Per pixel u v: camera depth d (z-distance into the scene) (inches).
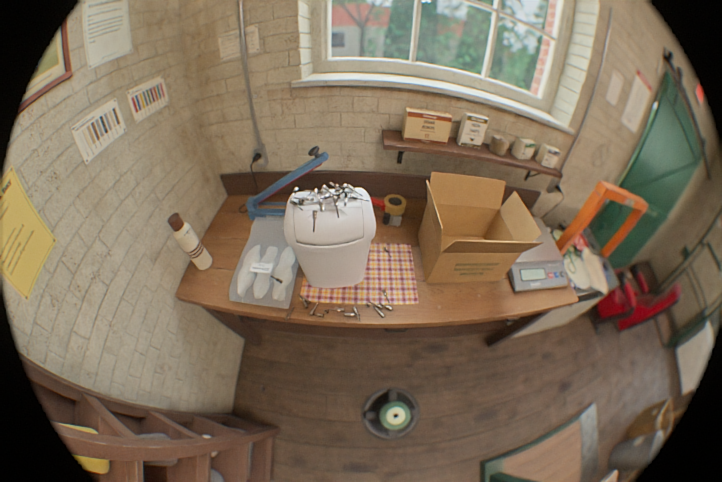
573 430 28.13
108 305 14.58
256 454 29.97
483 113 32.89
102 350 11.42
